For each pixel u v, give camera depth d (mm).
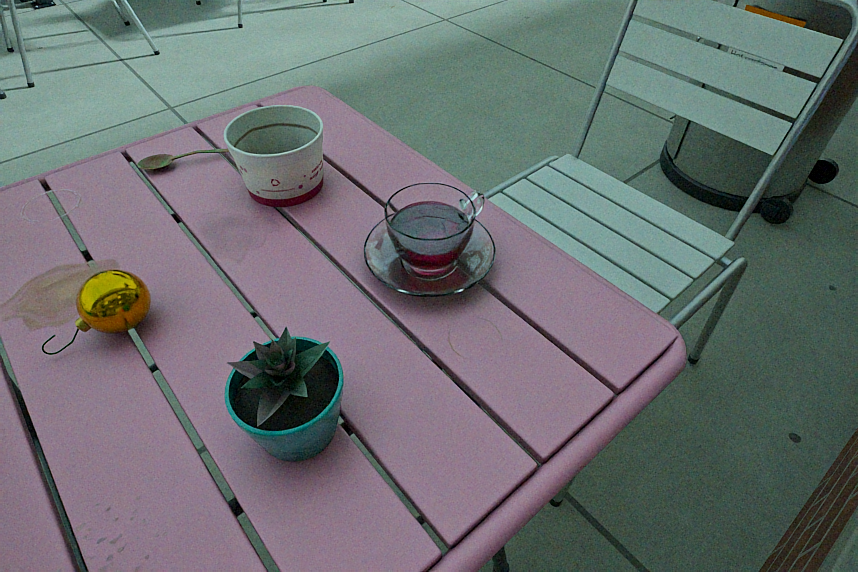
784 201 1678
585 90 2380
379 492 406
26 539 381
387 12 2992
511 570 1031
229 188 667
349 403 459
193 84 2383
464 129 2143
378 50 2647
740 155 1678
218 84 2385
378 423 446
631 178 1923
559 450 438
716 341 1419
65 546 379
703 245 1008
